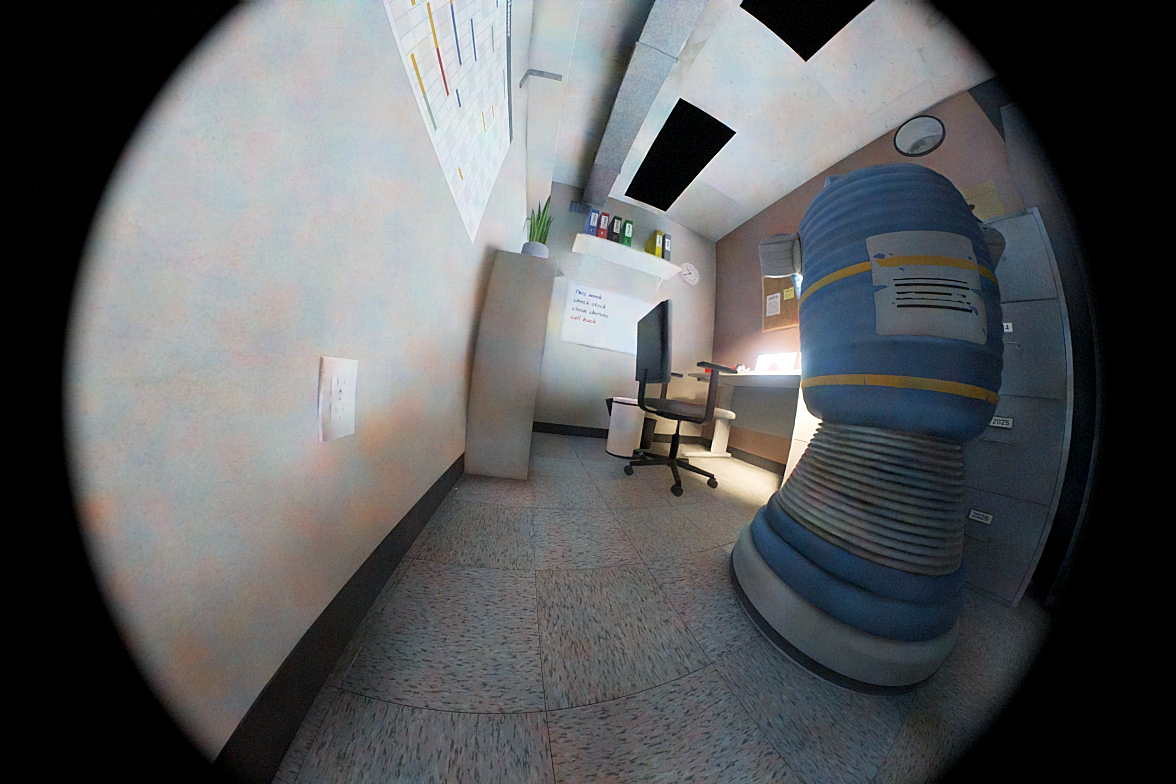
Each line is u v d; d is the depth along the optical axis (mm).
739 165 1228
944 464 137
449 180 345
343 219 156
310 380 169
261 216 66
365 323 253
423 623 249
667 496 989
